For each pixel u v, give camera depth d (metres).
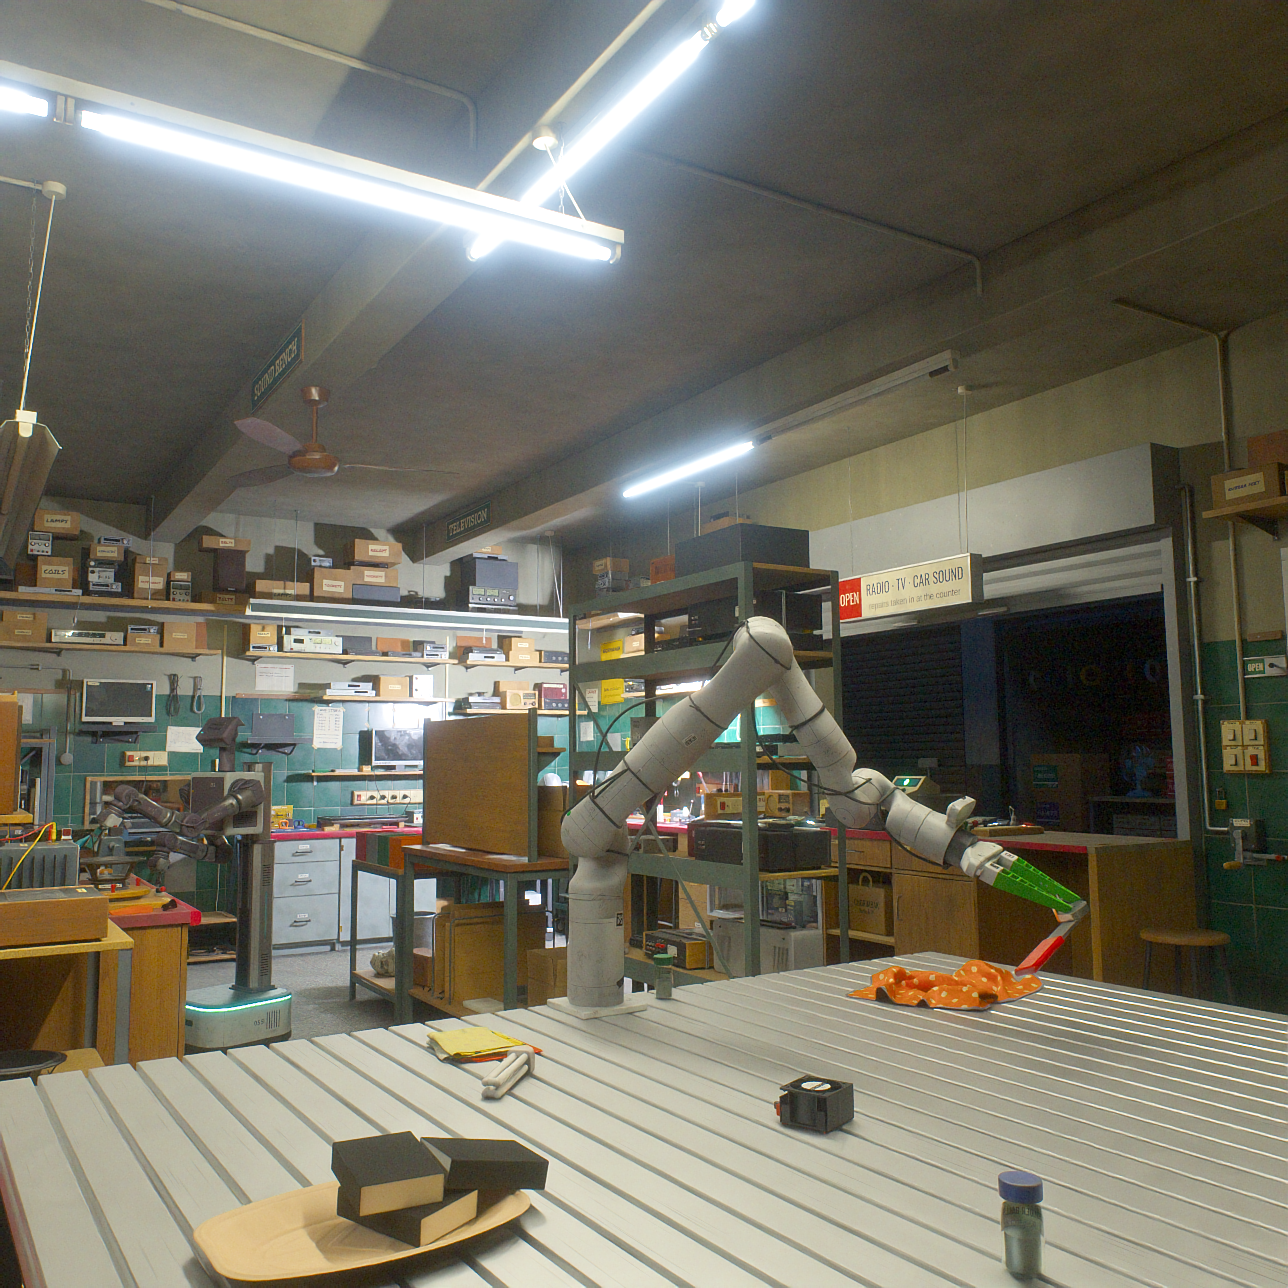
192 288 4.311
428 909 8.027
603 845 1.880
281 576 8.380
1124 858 4.459
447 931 5.269
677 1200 1.076
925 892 5.113
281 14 2.735
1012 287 3.959
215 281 4.250
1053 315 3.991
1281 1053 1.594
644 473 6.154
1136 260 3.553
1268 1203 1.066
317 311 4.364
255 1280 0.875
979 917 4.856
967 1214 1.037
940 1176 1.132
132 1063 3.212
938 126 3.244
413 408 5.801
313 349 4.386
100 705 7.563
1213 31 2.827
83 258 4.047
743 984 2.113
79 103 2.184
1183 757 4.803
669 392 5.580
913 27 2.803
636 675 4.214
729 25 2.398
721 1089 1.435
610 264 4.131
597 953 1.872
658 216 3.768
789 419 5.116
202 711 7.984
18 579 7.466
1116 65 2.964
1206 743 4.808
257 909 5.055
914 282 4.309
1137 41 2.865
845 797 1.877
